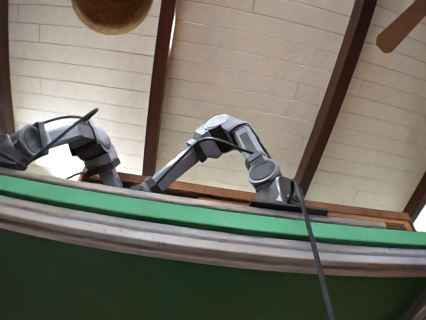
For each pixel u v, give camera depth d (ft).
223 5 7.015
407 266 1.594
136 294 1.858
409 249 1.670
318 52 7.565
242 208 1.734
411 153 9.061
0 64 7.113
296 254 1.533
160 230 1.515
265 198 1.998
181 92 8.124
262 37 7.400
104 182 3.049
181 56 7.641
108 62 7.683
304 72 7.839
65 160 9.168
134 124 8.600
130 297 1.877
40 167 9.299
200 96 8.183
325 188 9.712
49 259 1.712
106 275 1.768
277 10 7.061
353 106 8.299
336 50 7.525
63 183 1.636
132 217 1.529
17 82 7.864
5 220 1.436
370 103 8.243
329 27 7.234
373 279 1.814
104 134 2.951
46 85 7.945
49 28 7.166
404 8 6.876
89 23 4.936
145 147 8.369
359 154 9.080
